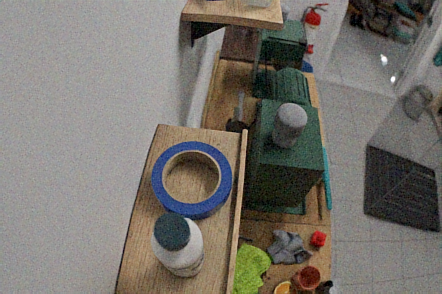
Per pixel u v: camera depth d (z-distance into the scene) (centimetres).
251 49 162.9
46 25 12.9
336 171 205.4
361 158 213.6
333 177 202.3
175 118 59.2
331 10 195.2
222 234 34.7
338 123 233.3
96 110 22.8
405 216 182.2
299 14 205.8
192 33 60.4
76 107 19.1
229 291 29.6
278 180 74.6
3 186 11.3
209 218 35.9
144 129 38.3
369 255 167.0
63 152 18.0
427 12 493.5
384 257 165.4
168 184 38.3
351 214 185.2
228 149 42.0
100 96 23.1
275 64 112.0
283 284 77.4
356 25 350.0
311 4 194.8
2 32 9.2
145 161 40.7
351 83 266.8
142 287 30.2
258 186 79.1
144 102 36.5
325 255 86.5
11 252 11.7
